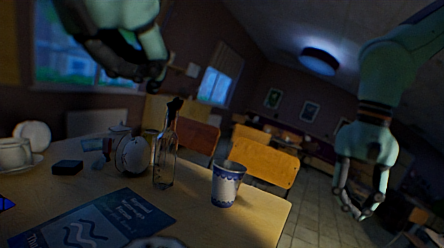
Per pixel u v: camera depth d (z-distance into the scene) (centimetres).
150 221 26.6
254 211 48.5
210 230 34.1
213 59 237.9
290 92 496.4
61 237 11.1
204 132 94.8
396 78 19.1
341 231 251.9
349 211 35.3
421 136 554.8
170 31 108.1
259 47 340.5
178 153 233.5
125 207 24.9
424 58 17.4
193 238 29.9
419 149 581.3
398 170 626.6
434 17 11.9
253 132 168.1
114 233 19.6
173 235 27.8
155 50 9.5
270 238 41.6
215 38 195.7
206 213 37.8
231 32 217.0
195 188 44.0
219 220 38.1
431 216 654.3
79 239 13.8
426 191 662.3
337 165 30.0
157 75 12.7
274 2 139.0
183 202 36.7
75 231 13.8
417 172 625.9
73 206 15.8
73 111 56.3
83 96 59.4
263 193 61.2
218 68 271.5
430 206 626.7
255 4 145.7
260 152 98.9
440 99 253.5
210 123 358.6
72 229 13.5
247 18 192.8
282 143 225.3
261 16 183.8
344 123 548.6
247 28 235.7
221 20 169.6
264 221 46.6
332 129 561.0
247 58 336.4
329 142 568.5
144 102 155.4
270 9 159.4
